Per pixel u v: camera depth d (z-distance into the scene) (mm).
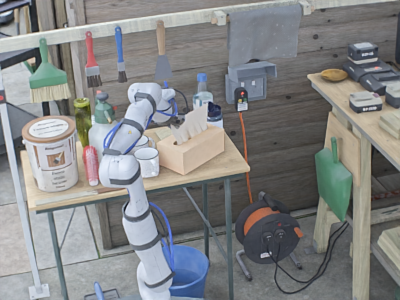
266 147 3388
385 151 2415
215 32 3041
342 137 2806
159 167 2638
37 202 2449
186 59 3062
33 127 2489
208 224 3077
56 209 2489
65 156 2464
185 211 3437
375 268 3200
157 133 2850
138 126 2135
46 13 4452
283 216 3112
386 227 2930
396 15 3249
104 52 2943
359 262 2869
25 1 3716
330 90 2828
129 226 2124
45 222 3630
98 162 2514
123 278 3220
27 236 2984
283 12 2737
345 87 2849
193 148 2573
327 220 3145
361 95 2645
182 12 2702
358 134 2690
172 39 3001
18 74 5350
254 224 3087
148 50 2999
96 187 2534
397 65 3032
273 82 3240
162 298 2322
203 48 3060
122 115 3101
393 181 3239
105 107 2475
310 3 2817
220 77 3148
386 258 2753
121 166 2010
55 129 2468
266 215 3089
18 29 4774
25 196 3851
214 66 3120
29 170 2655
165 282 2258
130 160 2017
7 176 4043
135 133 2135
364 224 2807
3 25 6398
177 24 2705
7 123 2723
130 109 2174
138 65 3013
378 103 2641
